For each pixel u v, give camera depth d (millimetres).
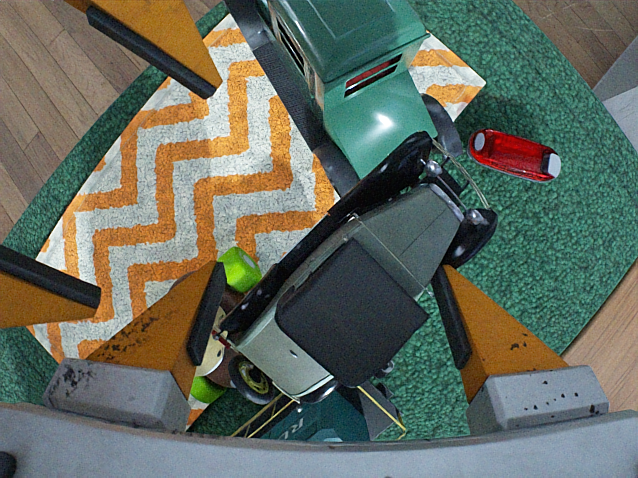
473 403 69
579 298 253
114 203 244
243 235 245
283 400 217
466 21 249
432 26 249
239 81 244
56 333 244
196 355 75
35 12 807
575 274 253
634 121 499
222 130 244
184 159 244
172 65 61
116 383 60
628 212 253
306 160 245
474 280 252
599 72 829
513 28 250
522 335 75
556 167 229
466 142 250
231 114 244
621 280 256
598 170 252
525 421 56
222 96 244
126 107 247
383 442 56
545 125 251
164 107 243
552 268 253
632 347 255
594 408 56
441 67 245
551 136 251
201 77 64
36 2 806
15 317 53
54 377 59
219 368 201
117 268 244
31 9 806
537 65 250
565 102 251
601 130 252
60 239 243
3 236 815
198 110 244
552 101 251
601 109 251
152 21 55
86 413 55
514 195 251
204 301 85
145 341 71
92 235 244
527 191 251
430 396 253
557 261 253
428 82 245
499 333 76
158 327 75
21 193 815
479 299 86
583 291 253
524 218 252
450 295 88
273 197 245
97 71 813
